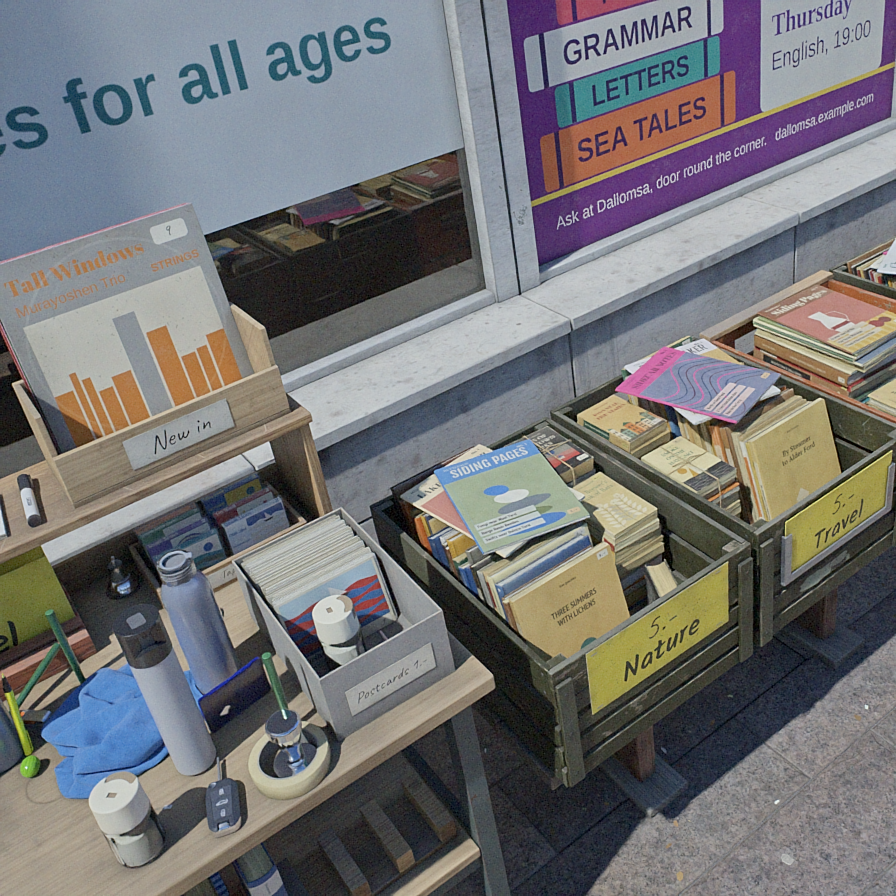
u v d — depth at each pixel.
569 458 1.933
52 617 1.382
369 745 1.291
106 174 2.020
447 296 2.708
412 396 2.350
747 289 2.990
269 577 1.435
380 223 3.344
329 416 2.296
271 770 1.276
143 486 1.443
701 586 1.635
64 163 1.966
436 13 2.334
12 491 1.475
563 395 2.678
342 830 1.603
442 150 2.478
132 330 1.507
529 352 2.546
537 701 1.573
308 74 2.200
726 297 2.944
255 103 2.152
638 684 1.631
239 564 1.478
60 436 1.475
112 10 1.920
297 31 2.151
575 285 2.739
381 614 1.466
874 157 3.307
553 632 1.648
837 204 3.085
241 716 1.361
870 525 1.935
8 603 1.474
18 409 2.514
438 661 1.356
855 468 1.810
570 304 2.642
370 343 2.523
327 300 2.856
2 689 1.432
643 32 2.729
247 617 1.531
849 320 2.227
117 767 1.280
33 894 1.164
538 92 2.589
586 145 2.750
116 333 1.495
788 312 2.293
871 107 3.459
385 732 1.306
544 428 2.035
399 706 1.342
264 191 2.236
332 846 1.529
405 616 1.479
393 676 1.315
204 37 2.040
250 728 1.340
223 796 1.231
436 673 1.362
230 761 1.297
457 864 1.528
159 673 1.187
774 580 1.775
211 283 1.562
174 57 2.019
